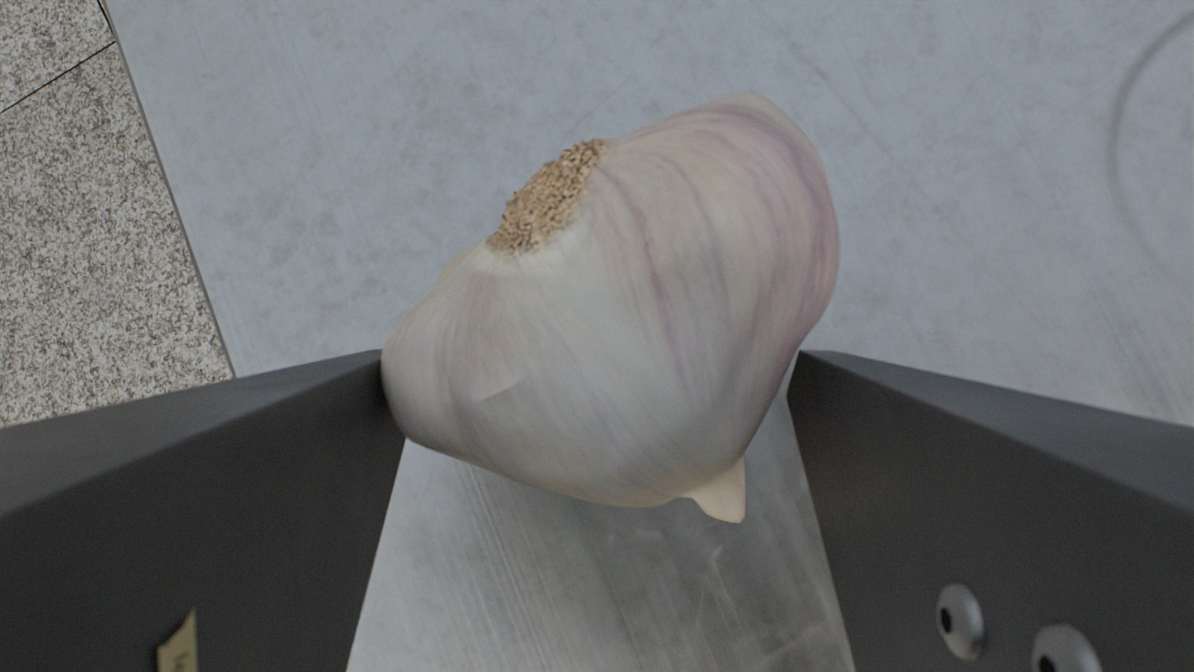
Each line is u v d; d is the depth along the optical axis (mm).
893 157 129
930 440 65
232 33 147
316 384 76
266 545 64
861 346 127
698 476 92
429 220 138
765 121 85
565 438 81
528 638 130
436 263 138
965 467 59
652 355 83
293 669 70
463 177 138
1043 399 67
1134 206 123
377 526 96
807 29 133
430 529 134
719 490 114
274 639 66
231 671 58
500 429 81
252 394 70
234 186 144
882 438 76
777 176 78
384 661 133
